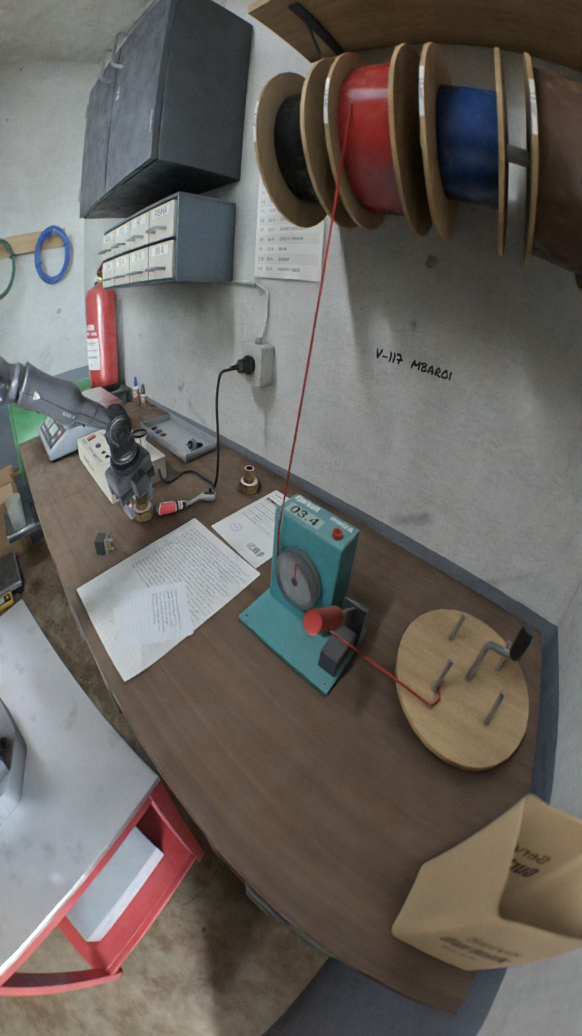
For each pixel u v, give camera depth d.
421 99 0.193
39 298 1.409
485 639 0.434
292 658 0.446
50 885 0.210
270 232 0.670
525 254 0.251
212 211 0.666
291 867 0.234
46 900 0.189
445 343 0.499
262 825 0.270
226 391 0.943
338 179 0.298
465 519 0.559
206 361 0.970
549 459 0.412
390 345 0.576
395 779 0.309
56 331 1.576
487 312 0.428
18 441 1.281
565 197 0.154
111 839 0.305
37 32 0.446
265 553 0.629
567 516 0.403
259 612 0.509
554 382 0.374
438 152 0.249
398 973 0.126
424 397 0.558
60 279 1.403
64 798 0.327
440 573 0.610
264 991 0.400
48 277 1.336
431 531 0.620
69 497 0.712
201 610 0.506
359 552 0.653
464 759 0.289
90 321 1.177
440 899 0.140
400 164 0.263
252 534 0.672
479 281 0.420
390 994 0.183
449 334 0.489
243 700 0.394
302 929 0.180
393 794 0.294
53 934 0.361
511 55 0.185
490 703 0.344
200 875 0.702
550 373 0.376
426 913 0.141
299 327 0.708
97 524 0.645
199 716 0.368
